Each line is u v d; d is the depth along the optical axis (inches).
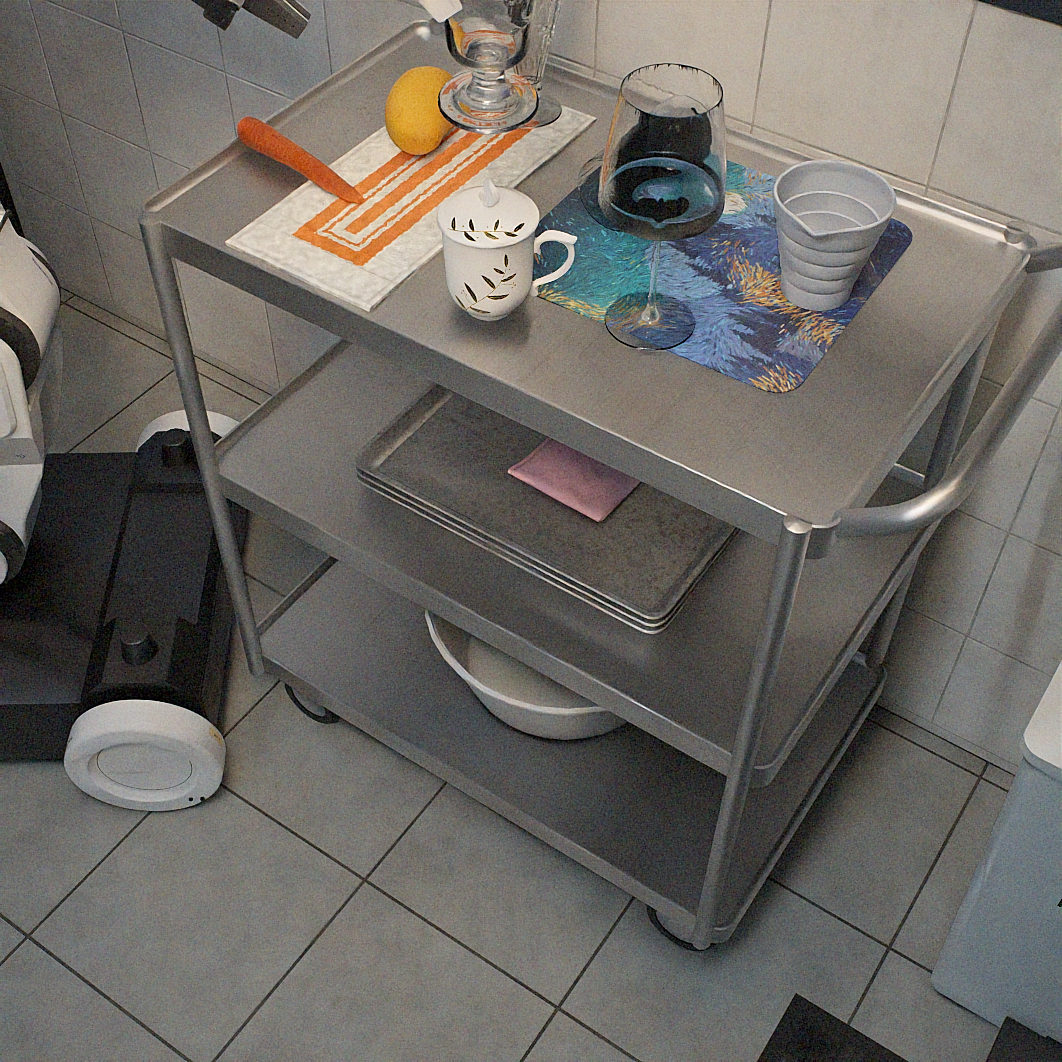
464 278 45.65
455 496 59.03
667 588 55.70
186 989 65.67
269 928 67.77
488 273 45.21
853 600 56.61
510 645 55.30
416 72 53.59
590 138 55.24
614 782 66.19
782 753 51.19
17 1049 63.69
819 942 67.49
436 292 48.61
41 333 60.35
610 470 59.90
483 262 44.87
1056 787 50.27
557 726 65.24
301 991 65.64
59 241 96.98
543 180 53.25
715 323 47.50
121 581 72.72
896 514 39.54
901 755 74.71
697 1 55.17
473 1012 65.02
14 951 66.96
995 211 53.46
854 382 45.61
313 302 48.14
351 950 67.04
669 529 57.85
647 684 53.72
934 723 75.02
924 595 69.17
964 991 64.16
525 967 66.52
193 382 56.32
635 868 63.16
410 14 64.47
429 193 52.35
